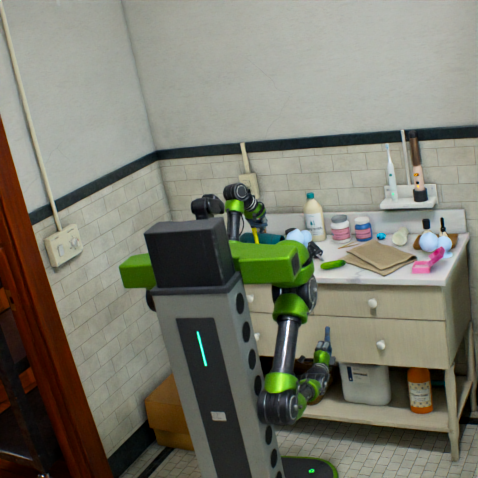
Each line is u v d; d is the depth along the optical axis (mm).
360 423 3152
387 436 3016
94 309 2994
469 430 2923
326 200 3046
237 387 2052
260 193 3192
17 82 2617
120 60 3155
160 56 3170
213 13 2960
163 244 1968
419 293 2510
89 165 2983
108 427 3059
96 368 2999
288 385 1955
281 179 3112
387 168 2854
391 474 2769
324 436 3116
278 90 2961
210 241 1912
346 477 2813
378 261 2662
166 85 3216
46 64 2750
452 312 2601
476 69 2535
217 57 3036
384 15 2621
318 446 3054
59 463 3297
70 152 2880
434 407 2856
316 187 3045
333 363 2364
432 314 2517
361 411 2946
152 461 3182
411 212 2851
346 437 3074
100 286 3030
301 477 2483
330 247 2928
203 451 2199
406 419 2821
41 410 3435
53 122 2792
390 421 2833
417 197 2750
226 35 2973
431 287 2478
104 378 3043
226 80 3059
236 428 2112
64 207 2829
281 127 3023
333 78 2823
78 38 2910
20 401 2880
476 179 2691
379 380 2903
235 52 2985
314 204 2971
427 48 2593
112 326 3096
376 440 3007
